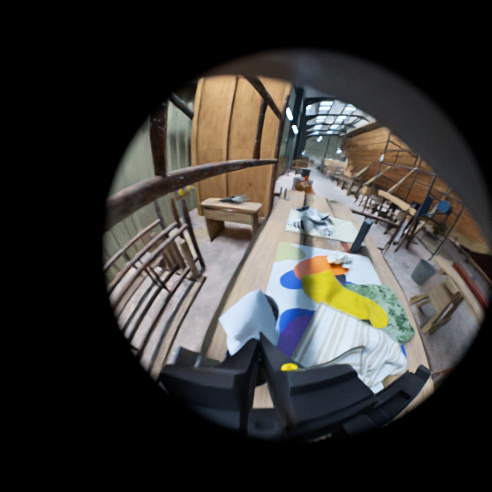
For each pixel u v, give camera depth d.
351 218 0.709
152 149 0.075
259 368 0.089
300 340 0.186
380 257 0.444
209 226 1.130
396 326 0.215
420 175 2.921
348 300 0.264
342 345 0.173
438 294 0.585
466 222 1.829
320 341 0.188
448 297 0.493
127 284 0.248
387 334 0.197
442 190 2.324
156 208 0.602
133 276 0.289
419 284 1.270
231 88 0.626
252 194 1.455
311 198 0.864
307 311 0.235
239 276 0.270
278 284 0.275
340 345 0.175
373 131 3.817
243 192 1.438
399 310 0.253
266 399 0.100
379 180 6.405
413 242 2.406
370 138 4.243
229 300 0.219
